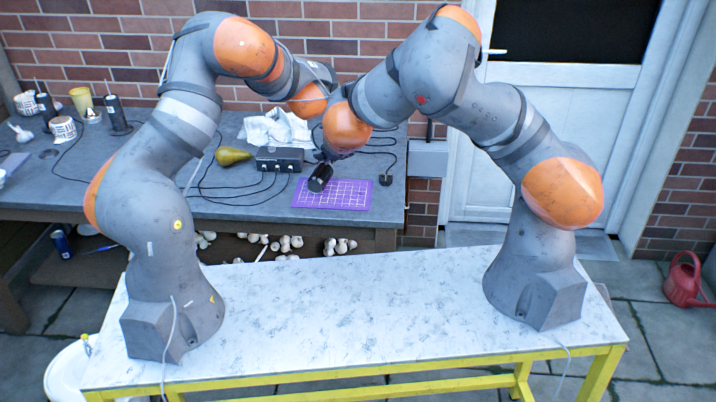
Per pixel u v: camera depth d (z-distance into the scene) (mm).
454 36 924
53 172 1903
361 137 1260
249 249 2470
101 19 2147
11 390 2080
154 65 2250
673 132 2279
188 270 1167
